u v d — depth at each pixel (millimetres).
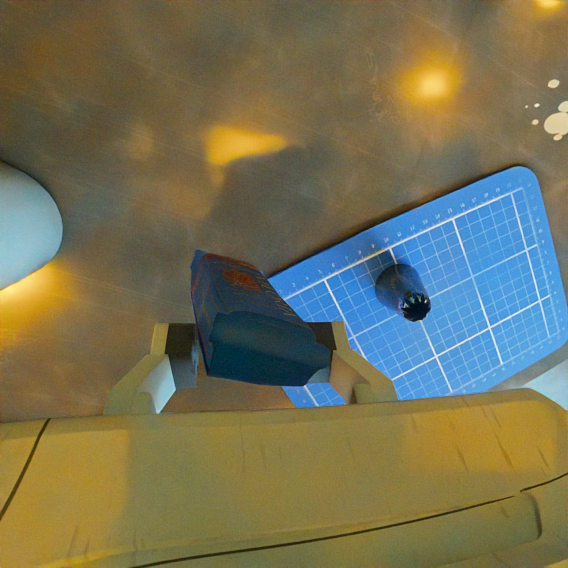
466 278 356
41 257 196
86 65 193
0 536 72
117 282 240
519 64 311
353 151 285
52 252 208
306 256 296
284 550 93
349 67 262
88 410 255
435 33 276
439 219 328
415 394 375
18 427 87
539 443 141
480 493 121
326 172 282
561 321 418
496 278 369
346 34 252
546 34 310
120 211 227
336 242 303
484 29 289
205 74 223
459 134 313
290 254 291
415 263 332
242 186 260
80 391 249
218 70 226
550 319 411
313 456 113
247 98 241
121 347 254
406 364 361
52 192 206
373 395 146
